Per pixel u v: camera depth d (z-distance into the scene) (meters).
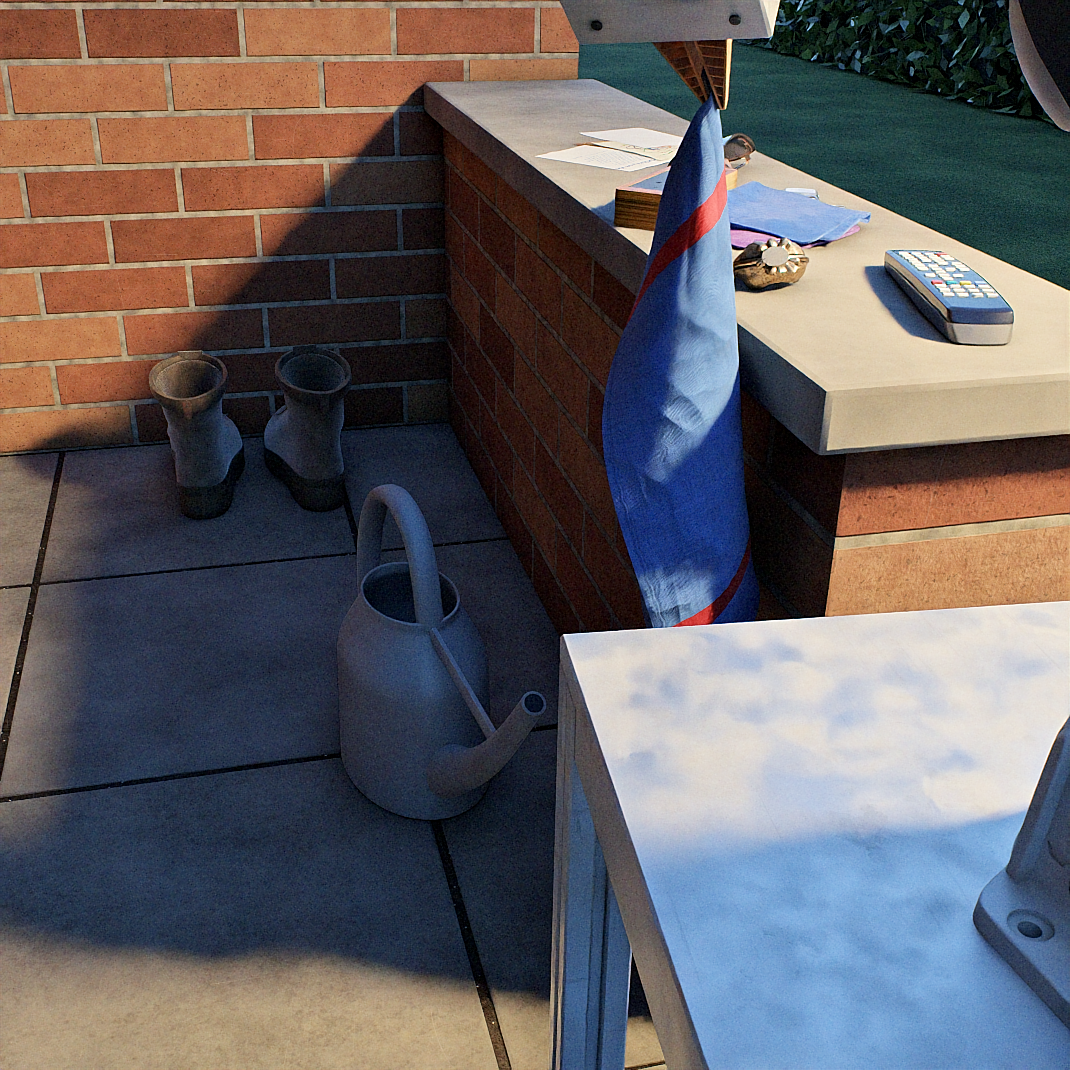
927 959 0.473
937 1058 0.432
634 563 0.844
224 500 1.888
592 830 0.690
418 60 1.970
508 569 1.751
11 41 1.825
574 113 1.710
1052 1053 0.435
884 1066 0.429
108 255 1.984
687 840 0.531
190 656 1.539
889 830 0.538
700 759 0.581
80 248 1.970
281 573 1.731
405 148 2.023
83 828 1.254
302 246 2.050
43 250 1.958
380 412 2.206
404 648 1.218
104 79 1.875
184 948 1.114
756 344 0.845
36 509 1.900
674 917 0.490
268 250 2.040
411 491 1.976
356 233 2.062
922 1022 0.446
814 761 0.581
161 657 1.536
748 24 0.656
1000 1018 0.448
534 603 1.668
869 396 0.763
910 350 0.822
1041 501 0.855
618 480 0.836
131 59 1.872
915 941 0.481
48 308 1.997
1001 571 0.873
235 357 2.103
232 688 1.479
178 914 1.151
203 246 2.013
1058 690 0.636
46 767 1.340
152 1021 1.041
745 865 0.517
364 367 2.164
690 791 0.560
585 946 0.727
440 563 1.764
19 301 1.982
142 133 1.920
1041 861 0.486
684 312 0.795
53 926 1.135
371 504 1.306
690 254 0.787
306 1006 1.057
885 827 0.540
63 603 1.649
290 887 1.184
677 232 0.789
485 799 1.304
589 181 1.299
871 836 0.535
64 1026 1.035
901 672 0.649
